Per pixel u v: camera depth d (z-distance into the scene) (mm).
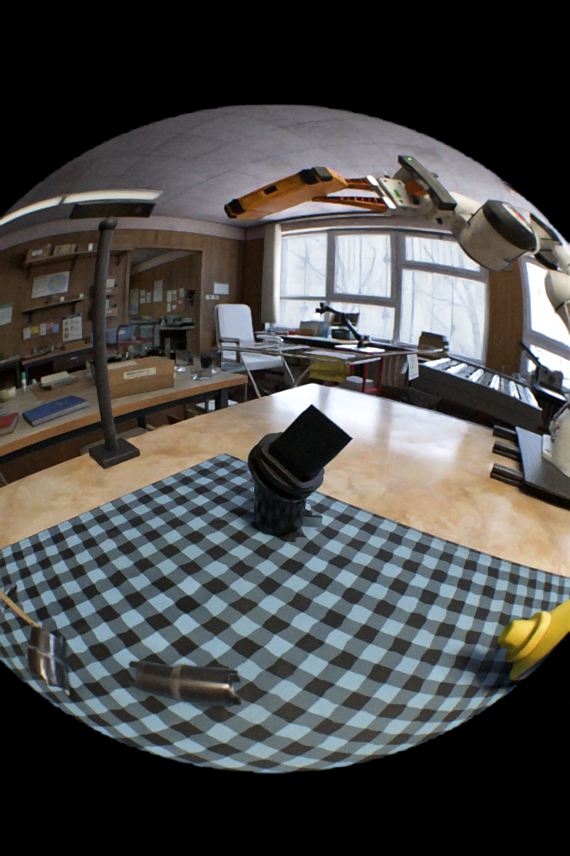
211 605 189
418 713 81
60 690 69
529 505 287
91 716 56
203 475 361
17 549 194
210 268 4183
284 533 265
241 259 4549
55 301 2448
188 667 115
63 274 2491
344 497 328
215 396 1220
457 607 171
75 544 226
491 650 115
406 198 265
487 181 743
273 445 236
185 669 112
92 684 94
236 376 1183
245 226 4142
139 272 6789
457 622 156
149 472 362
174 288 5983
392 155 1103
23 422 694
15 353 2420
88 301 2971
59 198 1227
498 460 414
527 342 2435
